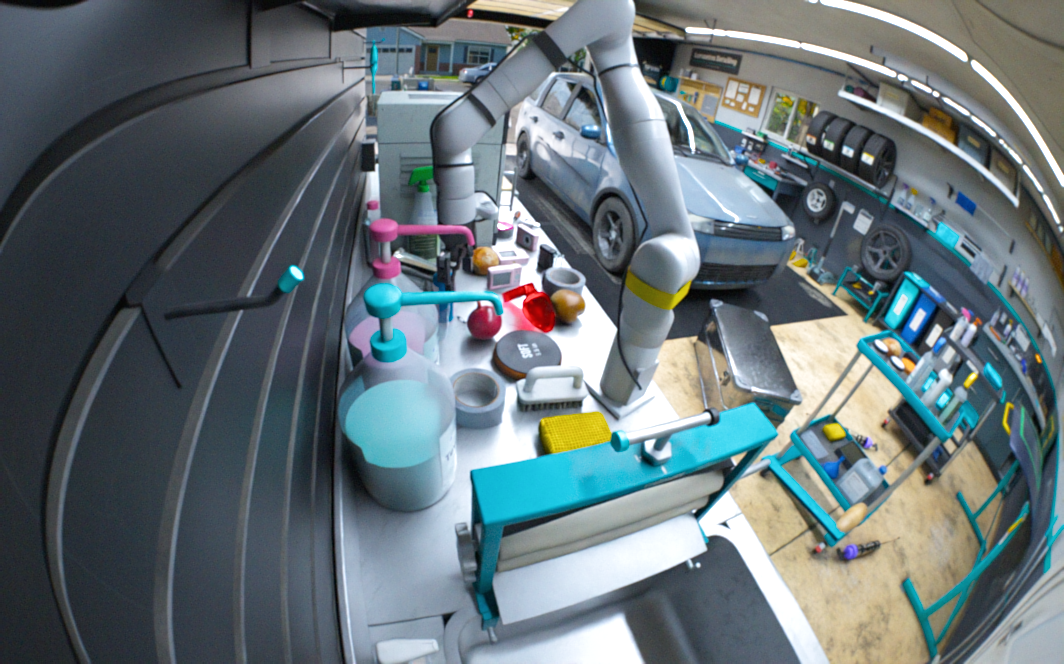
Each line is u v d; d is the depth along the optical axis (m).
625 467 0.358
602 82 0.566
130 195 0.102
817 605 1.163
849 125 3.100
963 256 2.349
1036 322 1.304
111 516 0.074
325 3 0.376
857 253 3.728
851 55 2.318
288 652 0.189
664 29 3.735
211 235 0.190
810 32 2.347
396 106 0.856
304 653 0.212
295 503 0.299
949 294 2.594
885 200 3.225
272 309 0.309
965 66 0.725
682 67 5.886
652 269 0.583
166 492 0.118
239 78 0.223
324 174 0.567
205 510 0.149
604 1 0.460
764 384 1.741
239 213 0.233
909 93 2.117
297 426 0.349
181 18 0.099
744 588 0.509
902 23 0.980
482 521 0.300
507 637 0.622
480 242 1.182
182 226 0.171
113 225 0.093
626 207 2.768
